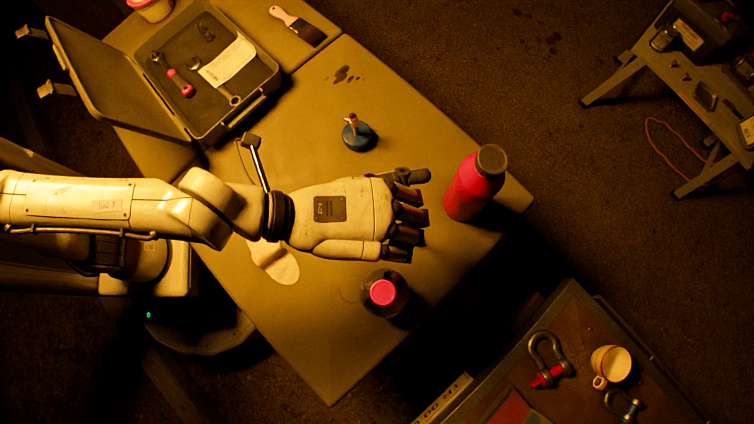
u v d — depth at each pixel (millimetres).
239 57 788
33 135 1539
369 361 659
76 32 610
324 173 747
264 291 694
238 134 774
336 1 1764
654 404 723
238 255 712
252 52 788
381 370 1349
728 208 1449
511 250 1443
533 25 1704
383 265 700
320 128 771
